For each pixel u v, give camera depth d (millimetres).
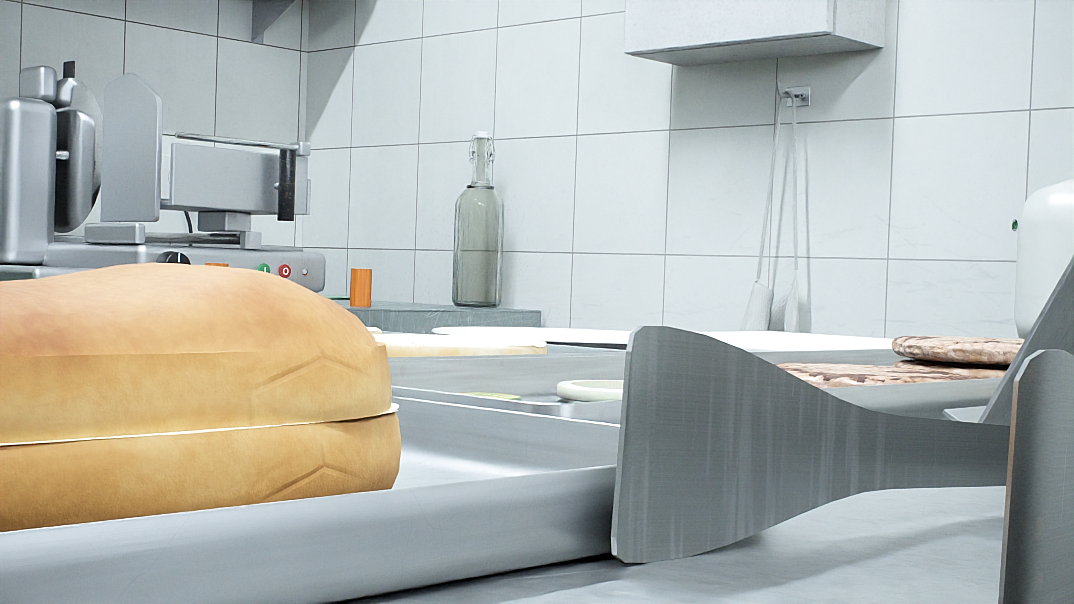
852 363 891
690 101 2294
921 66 2020
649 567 294
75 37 2591
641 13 2172
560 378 696
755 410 319
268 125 2902
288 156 2230
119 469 260
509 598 261
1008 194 1931
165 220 2739
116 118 2207
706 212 2271
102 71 2632
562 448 393
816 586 281
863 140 2081
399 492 254
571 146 2467
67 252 2245
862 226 2081
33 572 205
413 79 2744
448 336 793
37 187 2275
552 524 284
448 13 2679
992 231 1946
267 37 2892
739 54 2162
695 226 2285
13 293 264
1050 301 531
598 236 2423
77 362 257
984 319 1952
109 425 262
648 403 296
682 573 289
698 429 307
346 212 2877
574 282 2459
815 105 2136
